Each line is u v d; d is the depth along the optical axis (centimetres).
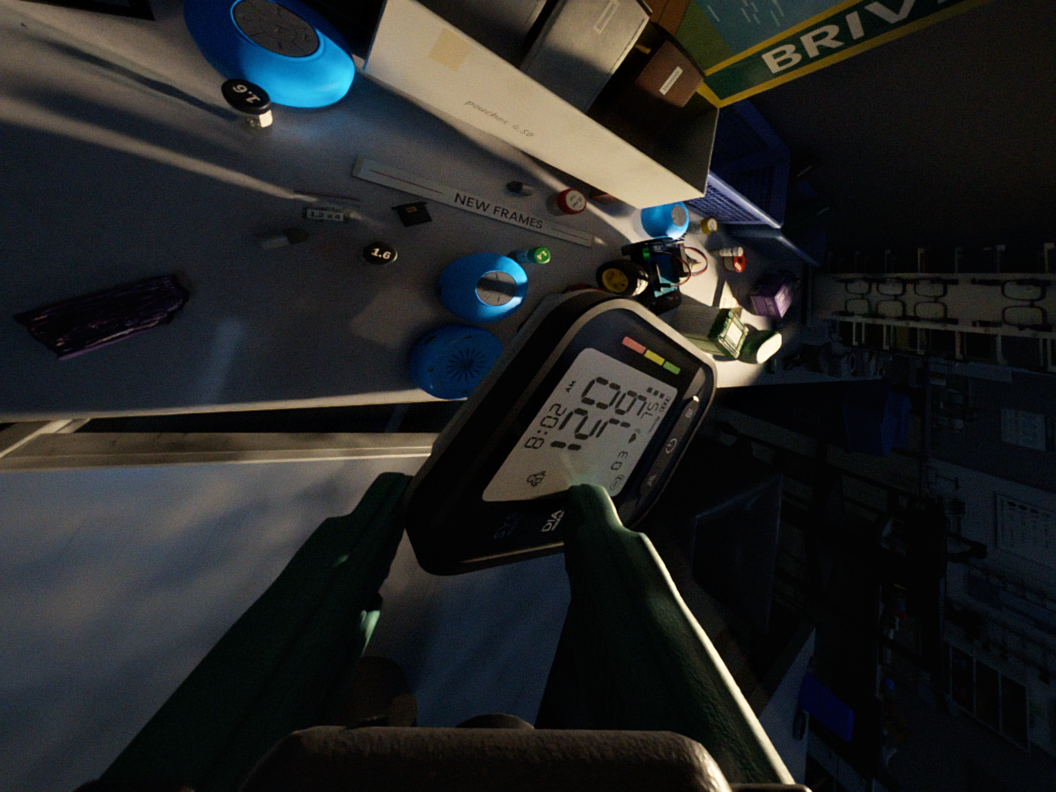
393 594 27.3
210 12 17.9
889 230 92.8
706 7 26.5
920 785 232.8
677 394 14.0
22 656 16.6
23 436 19.1
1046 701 267.4
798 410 208.7
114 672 18.4
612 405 11.1
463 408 13.7
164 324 19.0
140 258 19.7
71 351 17.0
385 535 7.3
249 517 21.9
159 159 20.2
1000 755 258.8
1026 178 59.8
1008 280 65.4
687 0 26.2
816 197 73.0
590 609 7.2
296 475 23.4
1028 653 278.9
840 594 259.3
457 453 8.2
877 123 51.6
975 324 73.0
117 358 19.2
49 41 17.8
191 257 21.0
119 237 19.3
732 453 127.0
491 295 28.0
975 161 57.2
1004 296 65.3
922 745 257.6
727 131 54.9
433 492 7.8
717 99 36.7
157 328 20.1
